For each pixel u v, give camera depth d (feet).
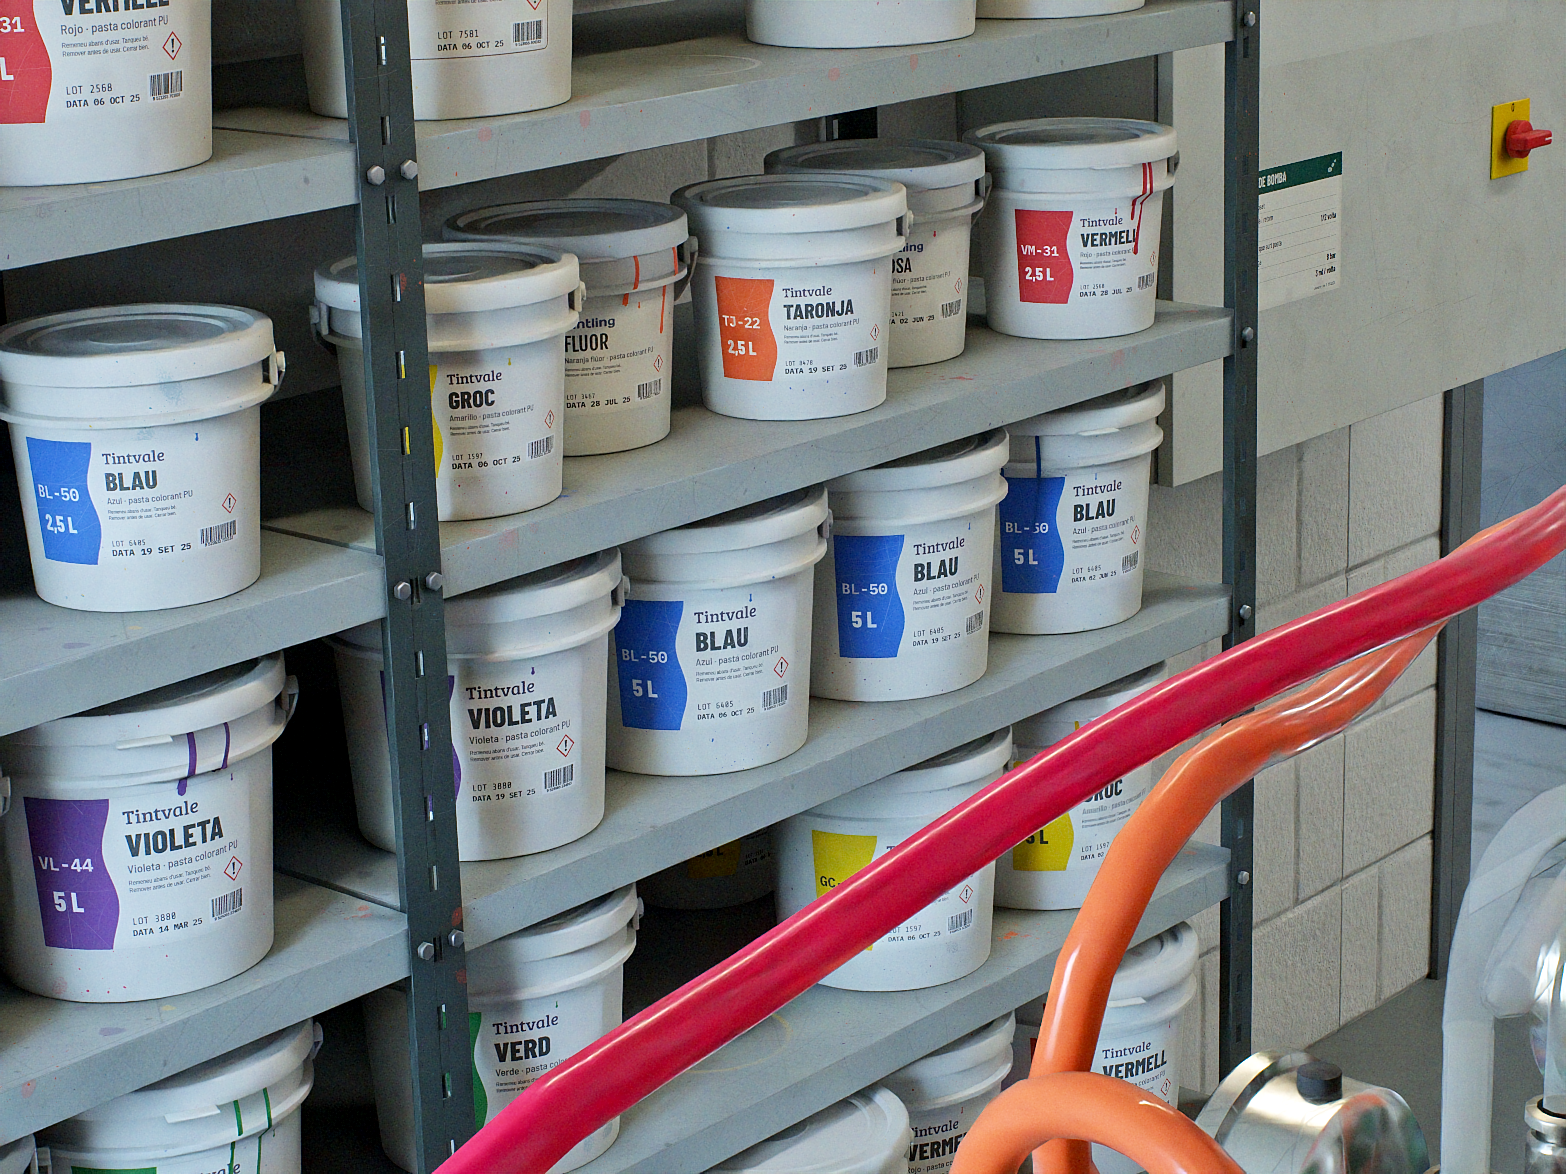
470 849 7.559
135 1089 6.664
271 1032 6.924
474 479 7.280
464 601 7.332
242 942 6.935
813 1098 8.376
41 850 6.724
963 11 8.294
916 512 8.464
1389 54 11.048
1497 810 16.094
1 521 7.438
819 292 8.062
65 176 6.359
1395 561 13.317
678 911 9.475
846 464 8.077
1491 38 11.548
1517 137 11.626
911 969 8.838
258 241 8.579
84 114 6.330
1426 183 11.363
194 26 6.476
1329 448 12.793
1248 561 9.517
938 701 8.622
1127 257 8.981
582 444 7.860
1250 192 9.224
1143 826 1.728
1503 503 17.182
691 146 9.774
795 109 7.727
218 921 6.859
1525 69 11.766
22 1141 6.599
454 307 7.113
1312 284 10.901
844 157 8.877
